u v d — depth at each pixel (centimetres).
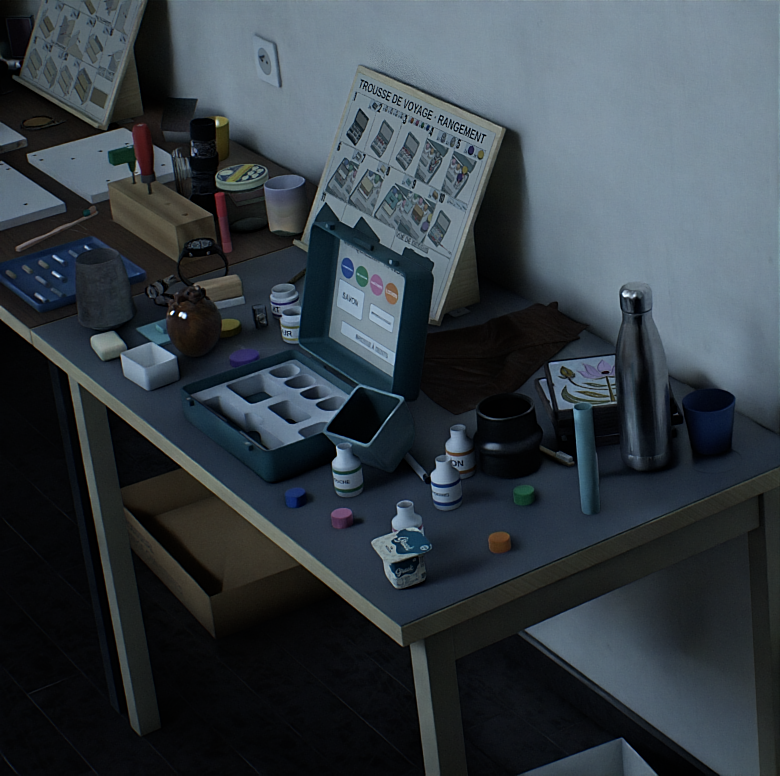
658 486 295.7
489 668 396.0
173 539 444.9
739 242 305.7
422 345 311.5
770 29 286.6
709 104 302.4
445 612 272.5
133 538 440.8
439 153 354.1
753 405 314.1
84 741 384.5
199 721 387.5
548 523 288.9
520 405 303.8
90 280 349.2
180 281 371.3
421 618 270.7
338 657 402.7
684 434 308.5
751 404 314.4
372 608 274.5
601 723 376.9
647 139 317.3
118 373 339.9
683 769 358.0
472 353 336.5
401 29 368.5
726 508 299.2
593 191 333.2
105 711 392.4
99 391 337.6
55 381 367.6
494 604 276.6
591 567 288.3
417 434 314.4
